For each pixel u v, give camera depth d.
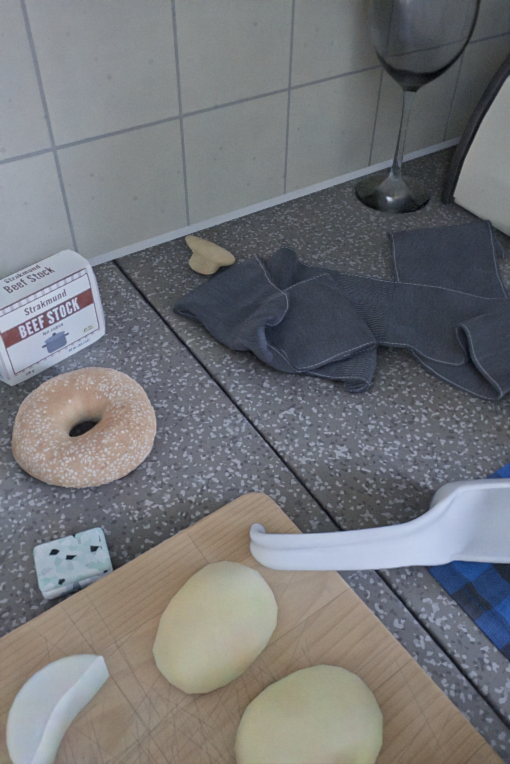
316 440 0.412
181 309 0.491
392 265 0.543
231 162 0.555
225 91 0.511
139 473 0.393
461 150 0.575
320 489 0.387
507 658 0.318
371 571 0.351
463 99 0.665
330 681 0.261
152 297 0.509
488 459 0.404
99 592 0.317
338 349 0.445
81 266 0.432
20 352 0.428
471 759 0.269
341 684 0.261
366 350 0.457
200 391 0.440
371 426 0.421
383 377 0.452
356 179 0.641
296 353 0.455
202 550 0.333
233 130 0.536
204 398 0.436
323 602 0.315
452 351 0.464
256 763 0.251
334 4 0.517
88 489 0.384
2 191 0.462
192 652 0.273
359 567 0.319
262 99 0.534
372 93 0.594
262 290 0.494
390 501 0.382
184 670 0.275
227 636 0.275
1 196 0.464
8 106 0.430
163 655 0.282
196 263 0.529
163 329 0.483
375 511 0.377
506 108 0.544
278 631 0.304
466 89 0.658
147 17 0.444
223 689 0.286
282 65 0.525
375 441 0.413
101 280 0.523
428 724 0.278
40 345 0.437
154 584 0.320
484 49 0.638
